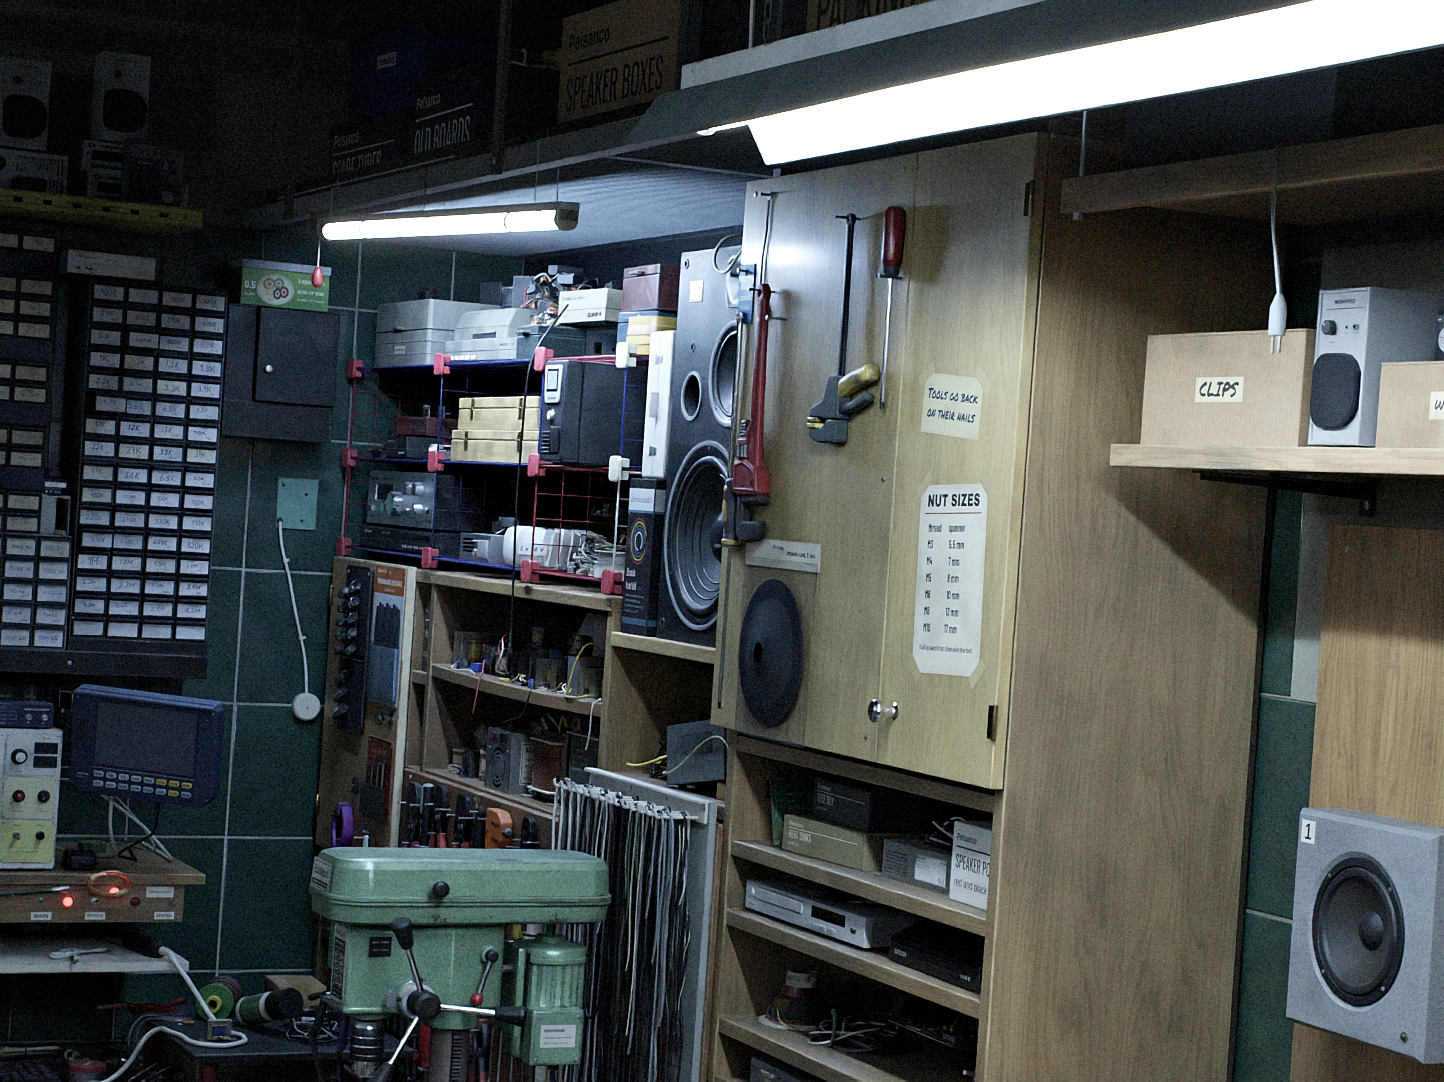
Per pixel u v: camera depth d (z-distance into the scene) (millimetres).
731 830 4201
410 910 3839
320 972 5957
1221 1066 3660
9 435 5520
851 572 3850
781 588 4015
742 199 4658
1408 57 3062
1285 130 3105
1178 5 2298
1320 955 3376
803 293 4022
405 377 6010
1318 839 3388
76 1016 5789
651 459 4576
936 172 3693
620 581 4646
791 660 3971
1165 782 3602
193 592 5680
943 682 3611
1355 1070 3420
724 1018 4195
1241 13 2190
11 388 5517
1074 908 3554
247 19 5835
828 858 4004
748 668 4085
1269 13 2319
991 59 2532
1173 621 3594
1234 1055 3674
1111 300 3531
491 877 3889
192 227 5507
